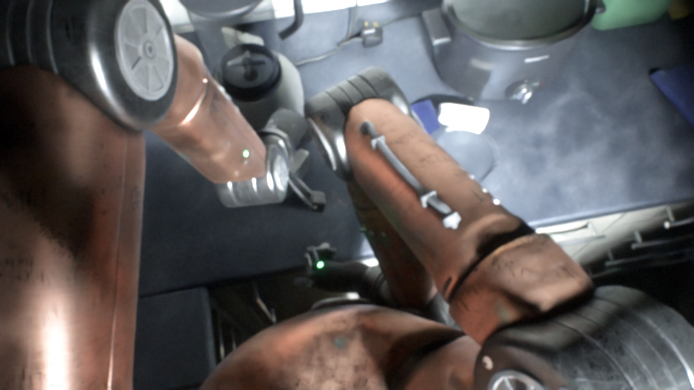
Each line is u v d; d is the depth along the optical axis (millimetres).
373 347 491
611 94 1122
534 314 329
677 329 319
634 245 1249
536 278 337
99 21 276
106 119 295
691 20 1199
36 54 279
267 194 586
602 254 1441
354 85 516
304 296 1254
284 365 487
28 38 278
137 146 324
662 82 1114
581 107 1110
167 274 979
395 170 435
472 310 363
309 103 518
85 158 283
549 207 1020
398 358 485
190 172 1064
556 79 1140
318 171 1060
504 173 1051
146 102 318
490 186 1040
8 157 274
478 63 1005
